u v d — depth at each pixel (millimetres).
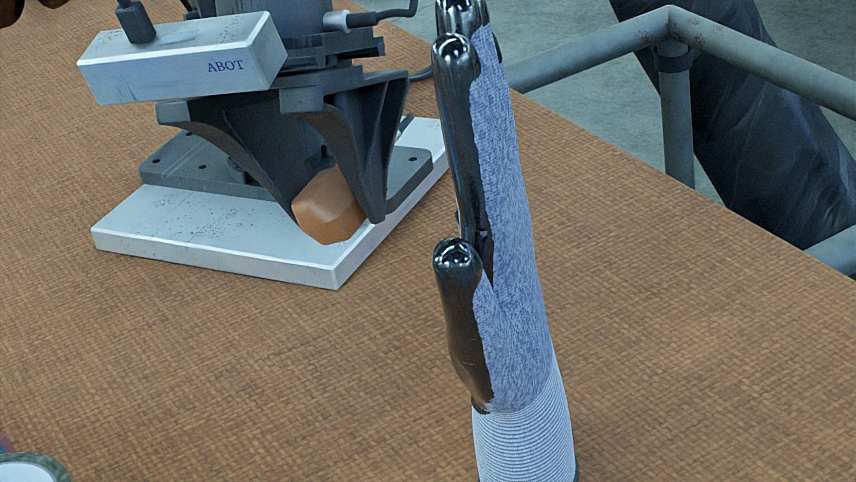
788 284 761
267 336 792
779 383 689
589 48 1790
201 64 581
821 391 678
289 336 788
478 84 513
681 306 759
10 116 1121
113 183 987
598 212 857
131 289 858
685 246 810
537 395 594
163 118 655
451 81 509
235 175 899
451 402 715
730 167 1972
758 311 744
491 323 533
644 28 1823
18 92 1163
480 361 543
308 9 655
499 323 540
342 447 696
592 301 775
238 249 846
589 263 809
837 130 2732
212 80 586
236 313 817
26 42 1265
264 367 766
